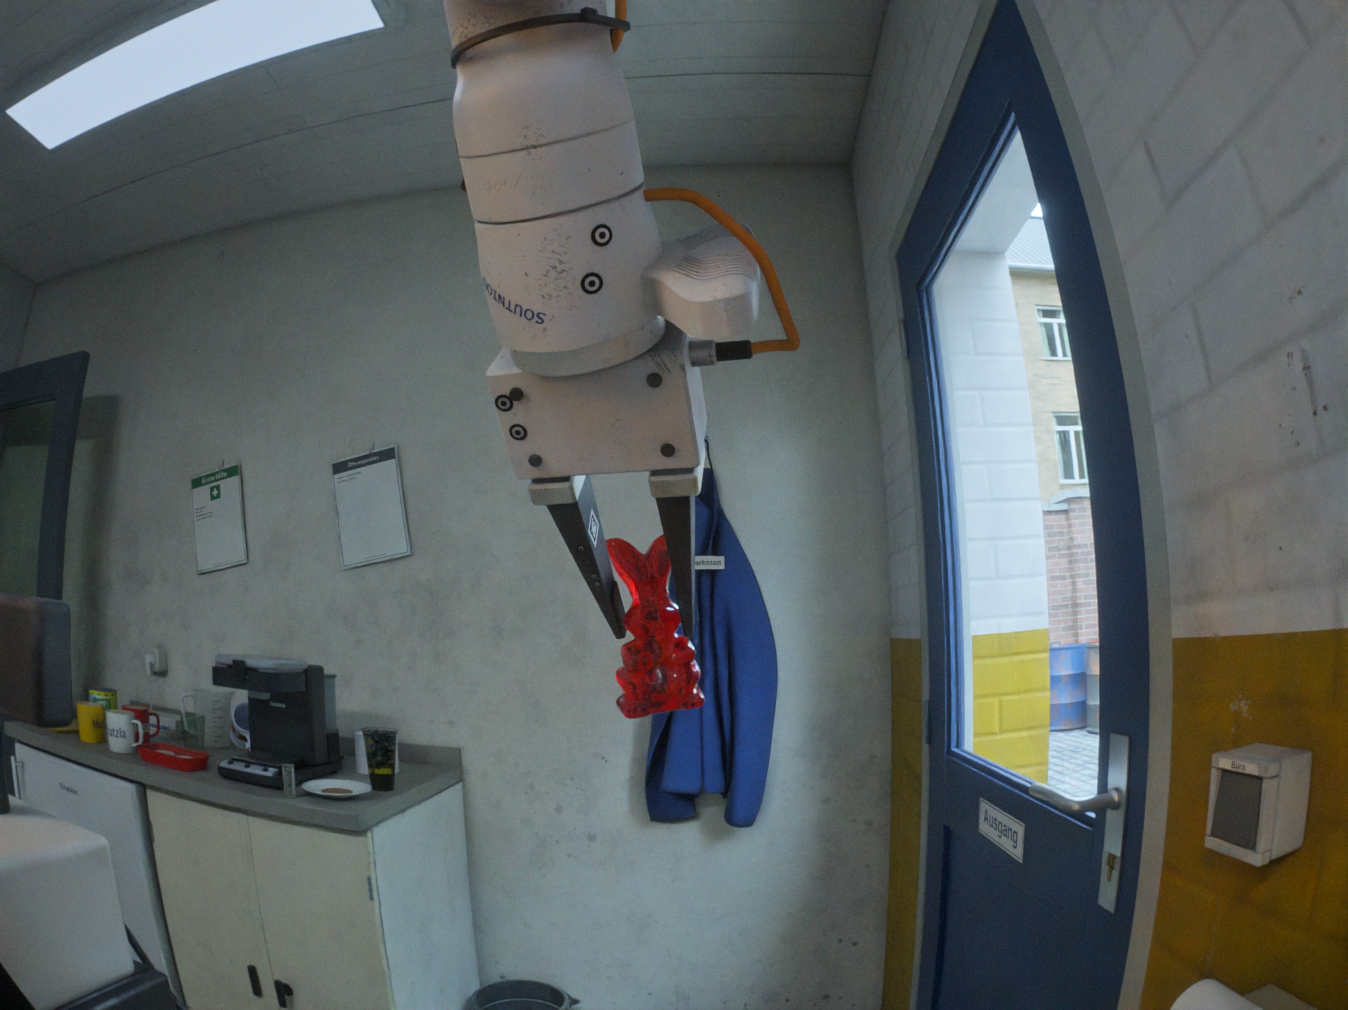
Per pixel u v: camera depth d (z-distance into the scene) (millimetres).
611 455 327
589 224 259
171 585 1888
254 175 1868
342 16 1254
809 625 1804
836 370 1928
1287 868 344
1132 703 634
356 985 1136
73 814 1188
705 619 1750
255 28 1217
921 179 1334
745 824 1625
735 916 1662
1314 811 331
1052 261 811
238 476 1934
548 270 264
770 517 1860
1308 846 327
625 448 324
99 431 2007
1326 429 358
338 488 1912
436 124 1788
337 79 1534
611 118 248
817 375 1927
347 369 1991
